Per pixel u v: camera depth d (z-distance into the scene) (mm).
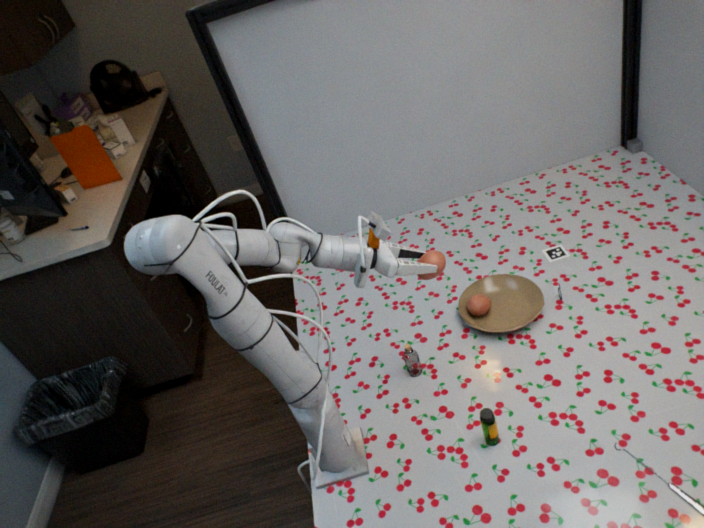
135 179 2611
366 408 1454
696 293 1459
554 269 1663
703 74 1566
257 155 1837
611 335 1427
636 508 1099
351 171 1965
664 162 1892
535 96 1907
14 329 2374
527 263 1714
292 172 1934
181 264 877
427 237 1950
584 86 1914
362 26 1695
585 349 1415
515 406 1342
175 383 2752
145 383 2656
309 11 1649
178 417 2603
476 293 1640
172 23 3375
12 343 2415
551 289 1604
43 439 2304
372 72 1778
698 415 1209
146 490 2335
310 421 1203
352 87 1796
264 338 1027
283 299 3072
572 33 1803
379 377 1523
